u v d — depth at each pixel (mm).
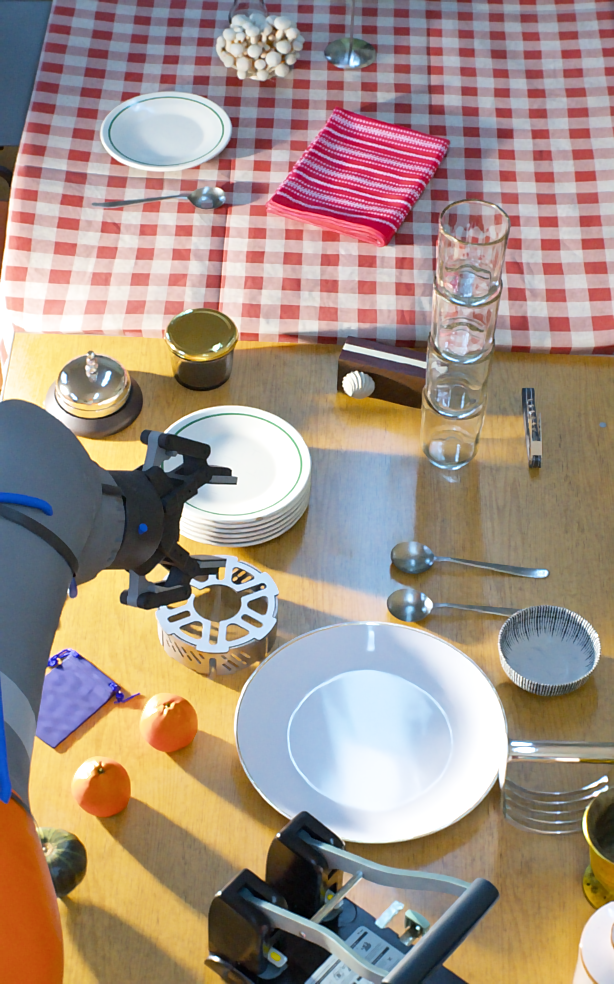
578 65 2787
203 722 2038
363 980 1808
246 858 1932
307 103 2722
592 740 2034
